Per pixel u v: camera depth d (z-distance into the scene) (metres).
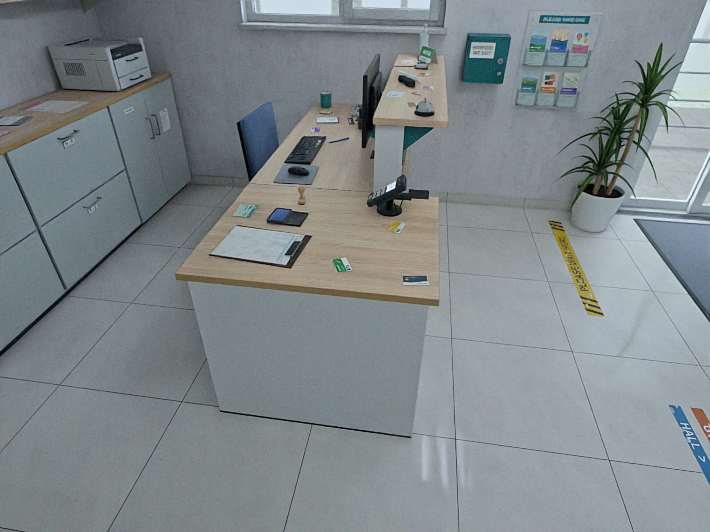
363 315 1.524
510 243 3.126
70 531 1.552
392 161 1.988
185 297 2.612
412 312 1.484
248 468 1.746
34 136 2.233
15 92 2.663
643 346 2.307
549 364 2.201
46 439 1.845
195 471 1.735
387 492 1.672
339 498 1.652
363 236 1.757
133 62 3.004
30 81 2.757
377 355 1.620
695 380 2.123
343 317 1.542
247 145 2.540
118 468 1.743
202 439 1.849
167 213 3.456
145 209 3.227
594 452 1.812
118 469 1.739
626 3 2.741
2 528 1.559
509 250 3.051
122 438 1.851
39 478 1.708
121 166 2.922
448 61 3.071
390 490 1.678
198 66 3.349
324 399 1.805
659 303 2.594
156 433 1.871
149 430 1.883
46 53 2.854
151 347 2.279
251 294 1.548
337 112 3.138
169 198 3.530
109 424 1.905
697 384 2.103
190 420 1.924
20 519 1.584
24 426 1.895
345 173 2.263
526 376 2.137
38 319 2.431
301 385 1.778
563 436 1.871
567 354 2.257
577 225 3.292
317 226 1.820
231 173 3.809
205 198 3.672
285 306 1.555
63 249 2.497
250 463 1.763
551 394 2.050
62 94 2.852
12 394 2.032
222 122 3.566
